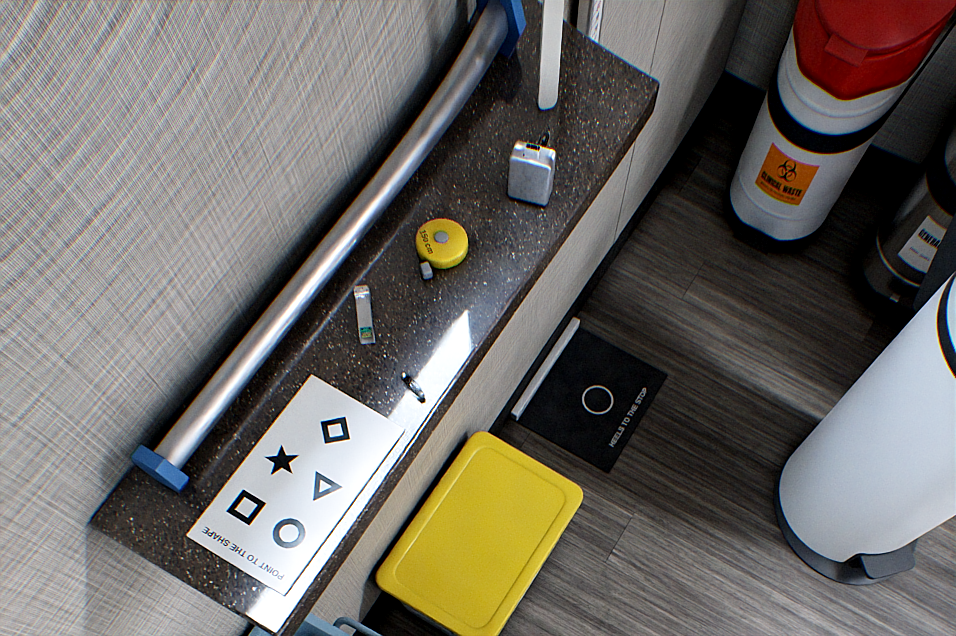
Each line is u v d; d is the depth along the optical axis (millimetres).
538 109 720
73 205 460
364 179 690
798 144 1559
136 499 602
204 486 608
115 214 483
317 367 639
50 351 487
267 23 532
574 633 1575
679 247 1825
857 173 1880
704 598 1610
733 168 1893
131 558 678
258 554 594
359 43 613
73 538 593
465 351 651
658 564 1623
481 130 710
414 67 687
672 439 1697
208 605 862
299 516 603
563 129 716
